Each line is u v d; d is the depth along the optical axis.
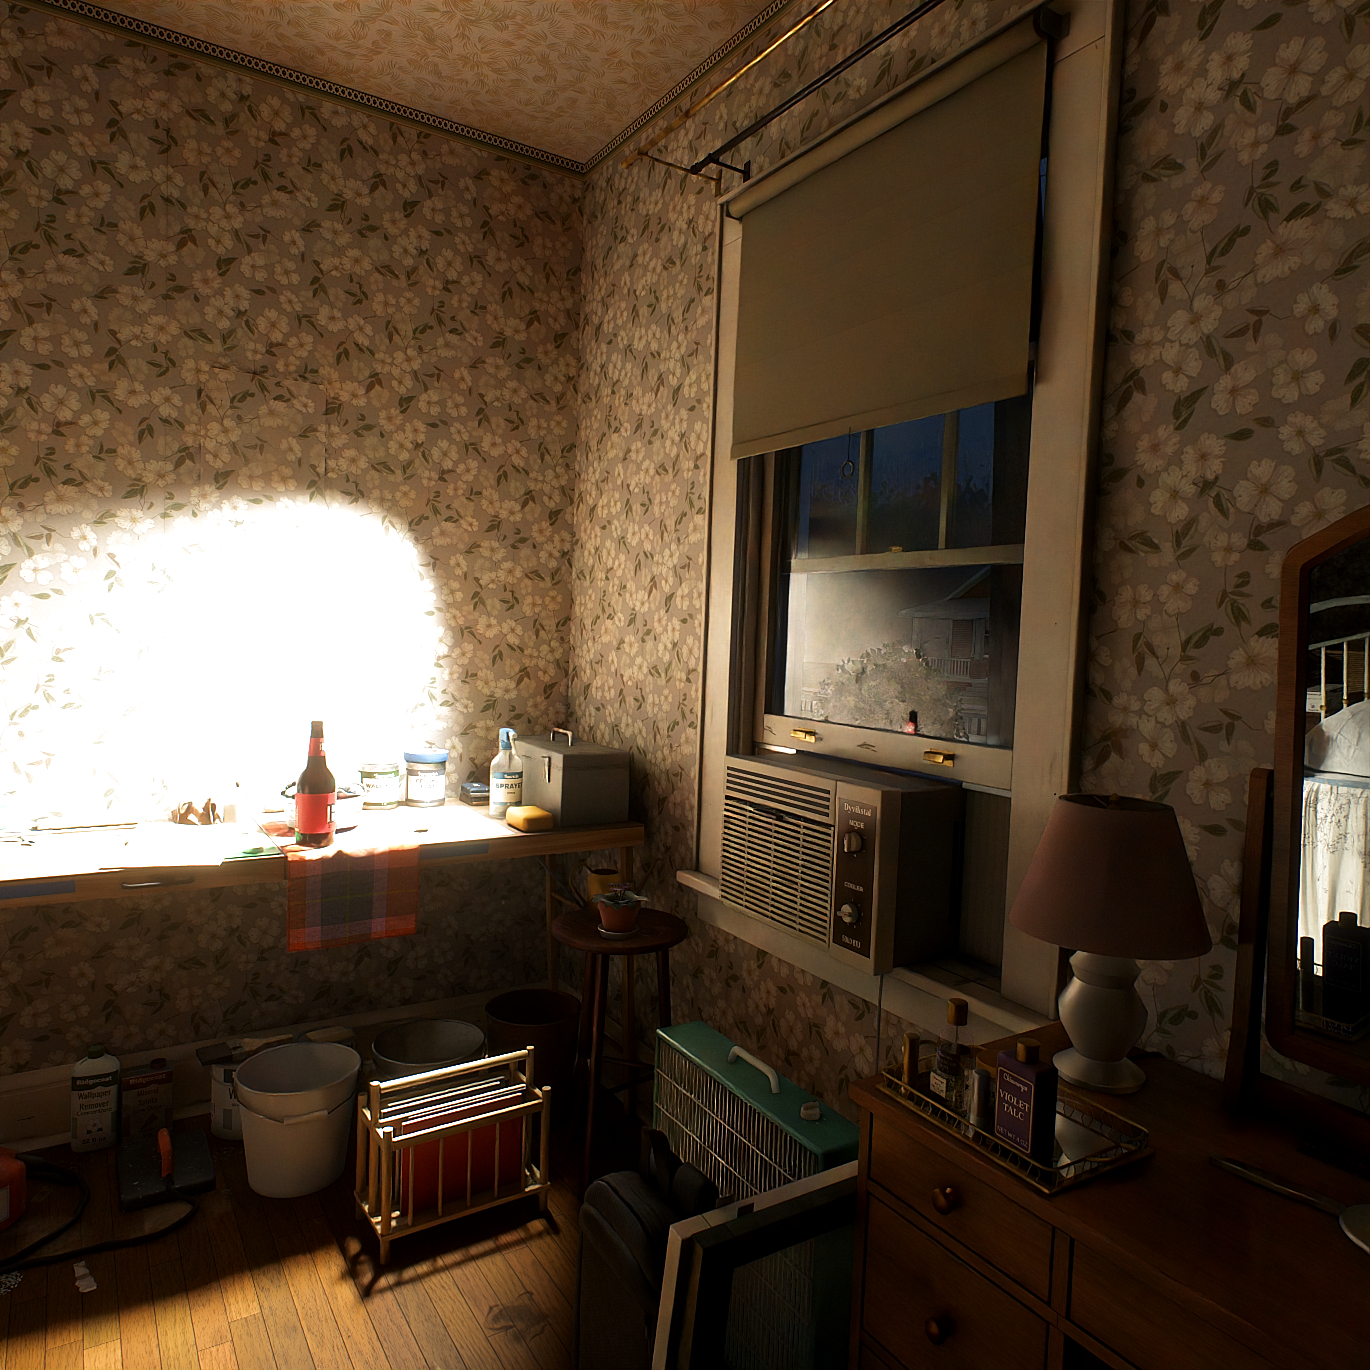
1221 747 1.340
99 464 2.371
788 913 1.906
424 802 2.700
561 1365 1.736
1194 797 1.372
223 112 2.464
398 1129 2.084
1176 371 1.396
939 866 1.783
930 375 1.744
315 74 2.563
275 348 2.565
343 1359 1.730
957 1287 1.121
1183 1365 0.894
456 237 2.803
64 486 2.335
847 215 1.938
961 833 1.807
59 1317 1.807
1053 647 1.546
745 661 2.308
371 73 2.548
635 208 2.730
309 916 2.119
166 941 2.518
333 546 2.676
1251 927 1.213
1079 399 1.508
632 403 2.742
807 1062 2.087
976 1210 1.098
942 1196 1.113
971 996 1.631
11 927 2.336
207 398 2.487
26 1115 2.361
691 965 2.476
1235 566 1.324
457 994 2.955
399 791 2.819
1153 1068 1.334
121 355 2.380
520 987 3.056
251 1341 1.765
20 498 2.290
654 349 2.640
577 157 2.961
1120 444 1.470
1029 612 1.585
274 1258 1.996
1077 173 1.512
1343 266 1.213
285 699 2.635
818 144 2.030
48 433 2.311
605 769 2.550
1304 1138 1.157
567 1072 2.558
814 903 1.874
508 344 2.907
